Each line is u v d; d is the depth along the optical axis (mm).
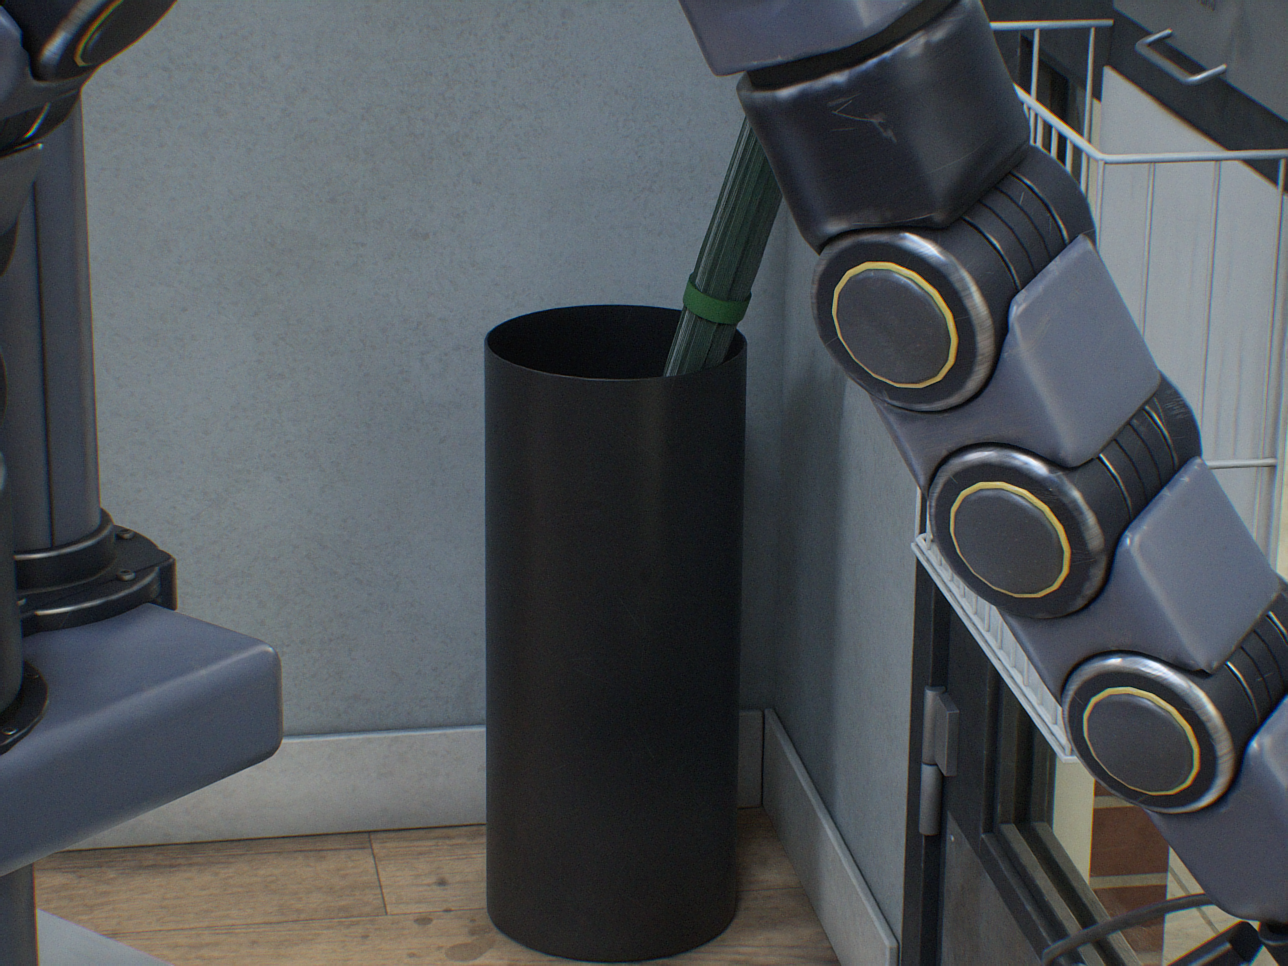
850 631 2627
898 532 2459
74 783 983
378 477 2800
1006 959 2265
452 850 2862
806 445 2754
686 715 2621
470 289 2761
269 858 2844
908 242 738
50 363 1042
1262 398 1693
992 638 1874
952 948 2406
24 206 1023
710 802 2665
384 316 2756
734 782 2702
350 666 2851
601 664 2587
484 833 2894
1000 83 743
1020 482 754
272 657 1041
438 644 2858
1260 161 1720
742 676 2916
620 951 2668
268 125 2688
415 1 2676
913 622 2429
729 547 2613
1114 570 758
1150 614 760
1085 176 1665
